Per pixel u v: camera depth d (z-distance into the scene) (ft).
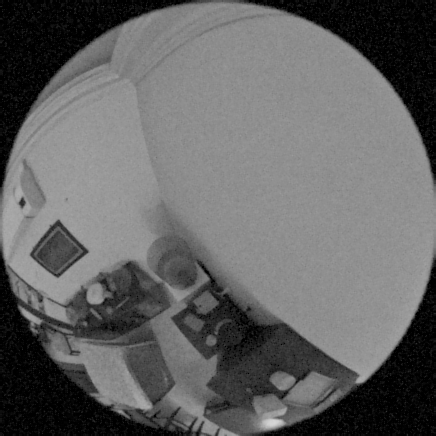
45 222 1.247
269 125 0.544
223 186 1.137
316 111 0.331
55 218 1.493
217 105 0.685
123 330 3.519
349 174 0.364
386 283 0.263
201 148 1.081
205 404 1.635
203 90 0.667
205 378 2.958
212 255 2.515
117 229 3.078
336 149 0.362
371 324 0.315
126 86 1.238
